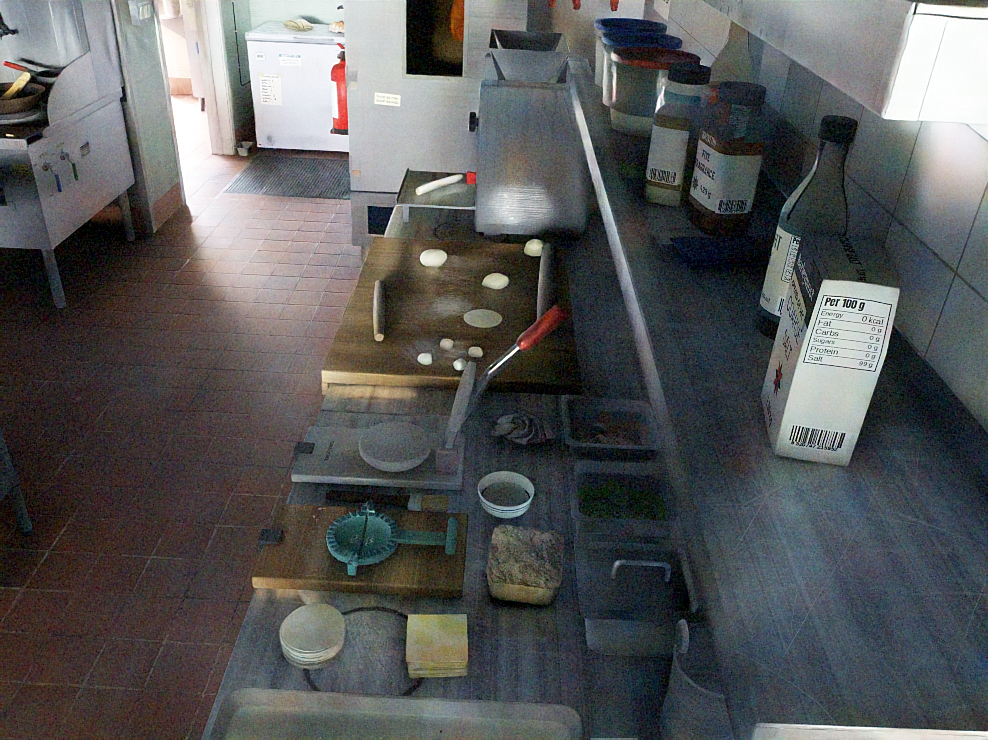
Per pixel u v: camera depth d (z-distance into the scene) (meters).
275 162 5.827
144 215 4.589
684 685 0.952
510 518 1.373
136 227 4.630
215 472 2.849
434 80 3.798
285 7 6.140
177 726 2.003
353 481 1.422
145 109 4.446
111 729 1.986
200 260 4.357
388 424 1.511
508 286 2.079
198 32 5.528
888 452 0.723
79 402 3.174
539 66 2.249
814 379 0.666
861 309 0.629
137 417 3.108
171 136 4.822
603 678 1.105
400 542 1.255
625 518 1.297
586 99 1.843
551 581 1.190
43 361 3.417
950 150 0.792
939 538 0.628
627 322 2.004
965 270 0.757
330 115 5.919
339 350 1.764
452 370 1.715
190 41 6.654
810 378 0.666
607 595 1.104
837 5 0.342
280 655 1.111
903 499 0.667
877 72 0.302
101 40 3.930
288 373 3.432
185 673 2.137
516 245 2.314
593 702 1.071
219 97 5.751
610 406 1.523
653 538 1.197
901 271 0.878
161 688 2.093
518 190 2.335
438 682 1.087
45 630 2.230
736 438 0.731
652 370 0.847
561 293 2.059
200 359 3.491
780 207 1.246
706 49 1.788
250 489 2.782
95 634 2.227
